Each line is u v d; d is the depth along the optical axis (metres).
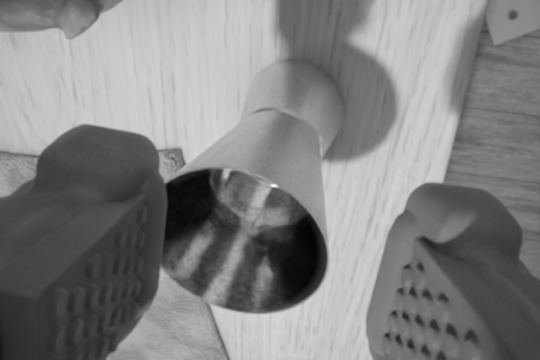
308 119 0.148
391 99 0.169
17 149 0.224
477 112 1.094
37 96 0.204
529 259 1.285
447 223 0.068
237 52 0.172
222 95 0.183
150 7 0.170
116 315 0.065
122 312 0.070
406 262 0.074
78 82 0.195
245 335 0.263
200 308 0.250
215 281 0.133
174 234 0.130
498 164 1.153
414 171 0.183
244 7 0.163
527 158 1.127
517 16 0.941
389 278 0.077
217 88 0.182
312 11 0.158
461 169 1.184
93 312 0.058
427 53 0.157
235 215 0.149
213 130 0.193
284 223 0.148
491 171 1.168
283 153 0.117
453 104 0.165
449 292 0.060
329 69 0.168
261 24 0.165
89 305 0.055
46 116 0.209
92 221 0.059
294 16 0.160
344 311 0.234
